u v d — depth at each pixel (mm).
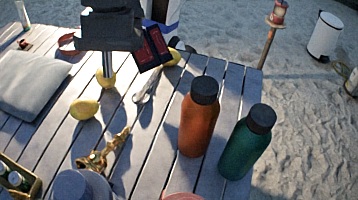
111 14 330
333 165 1270
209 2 2527
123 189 475
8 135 529
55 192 281
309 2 2928
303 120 1508
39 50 767
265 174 1246
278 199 1143
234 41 2048
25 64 676
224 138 572
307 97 1655
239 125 396
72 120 582
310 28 2381
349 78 1678
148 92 658
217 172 513
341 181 1189
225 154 454
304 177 1226
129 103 629
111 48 365
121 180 488
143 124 588
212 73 719
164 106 628
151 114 609
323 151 1343
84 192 288
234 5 2529
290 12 2585
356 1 3056
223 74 720
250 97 664
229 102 648
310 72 1853
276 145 1374
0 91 593
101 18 334
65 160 506
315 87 1734
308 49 2043
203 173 510
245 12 2438
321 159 1304
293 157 1318
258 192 1175
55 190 283
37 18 2258
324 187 1173
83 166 482
